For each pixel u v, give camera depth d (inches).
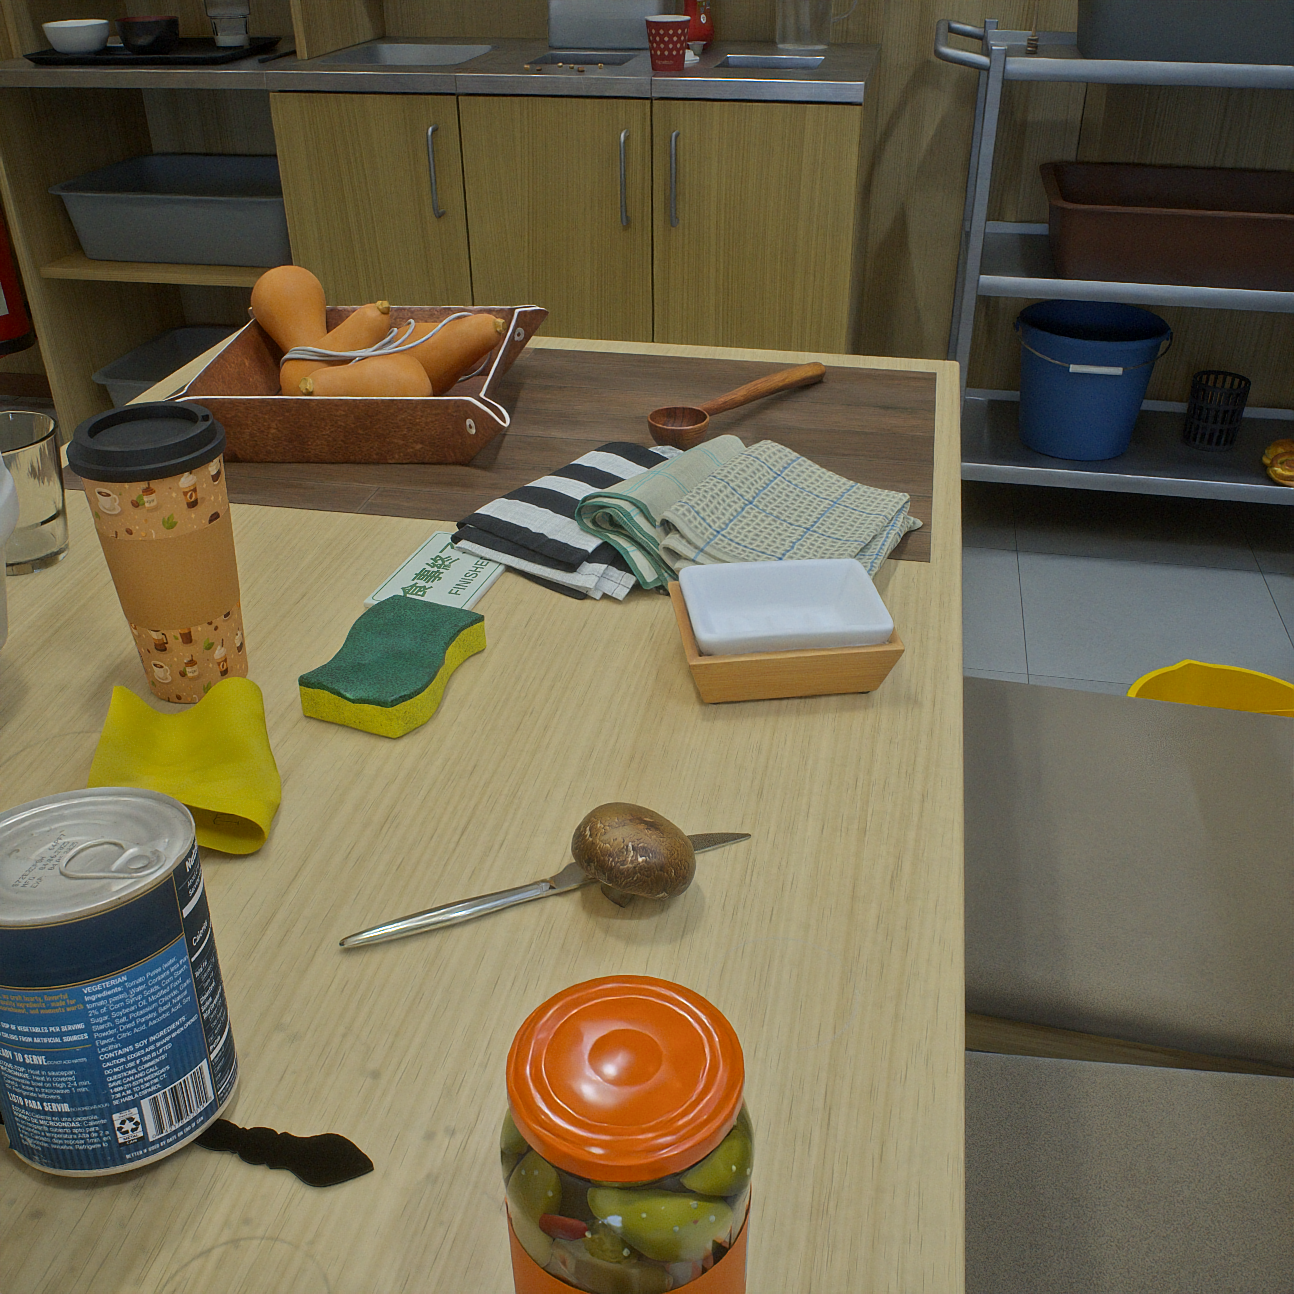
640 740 27.95
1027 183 98.94
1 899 16.96
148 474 25.83
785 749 27.63
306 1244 17.70
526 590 33.75
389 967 22.22
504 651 31.14
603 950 22.54
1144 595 91.10
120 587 27.75
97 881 17.33
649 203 84.29
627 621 32.34
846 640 28.35
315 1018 21.23
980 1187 30.83
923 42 95.31
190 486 26.59
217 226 95.36
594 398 45.75
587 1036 14.27
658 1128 13.19
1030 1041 38.41
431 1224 17.97
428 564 34.62
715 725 28.41
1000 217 100.63
